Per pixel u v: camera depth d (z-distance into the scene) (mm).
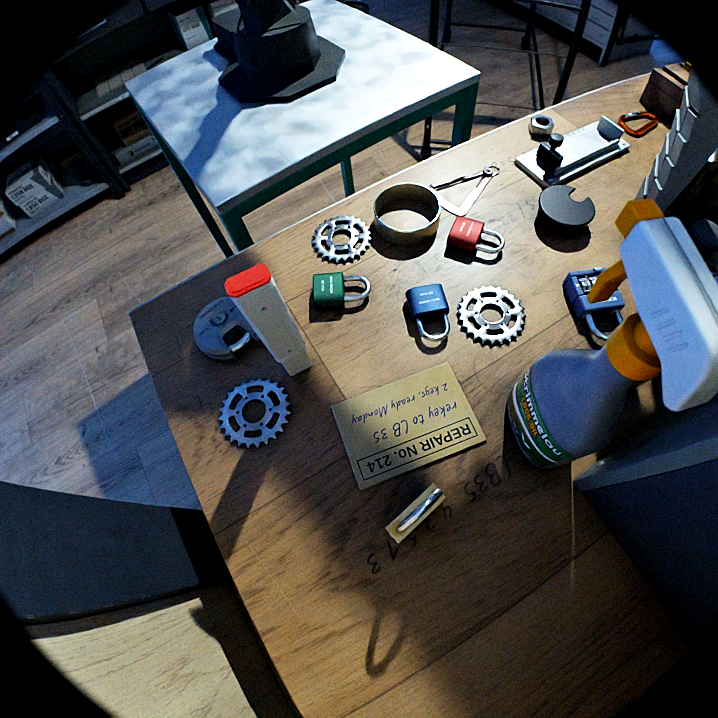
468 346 387
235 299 252
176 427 373
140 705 211
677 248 155
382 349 392
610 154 478
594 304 374
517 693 265
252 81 569
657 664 259
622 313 390
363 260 439
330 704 271
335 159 529
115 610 254
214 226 999
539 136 506
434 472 340
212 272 447
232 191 477
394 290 420
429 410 359
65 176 1730
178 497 1181
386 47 601
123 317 1475
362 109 528
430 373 374
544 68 1994
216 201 472
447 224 452
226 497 343
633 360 183
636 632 273
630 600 284
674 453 198
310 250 450
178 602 334
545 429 278
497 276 418
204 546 419
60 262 1633
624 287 403
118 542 285
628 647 269
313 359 392
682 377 155
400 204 470
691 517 206
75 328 1474
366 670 281
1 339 1487
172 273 1545
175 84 606
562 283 409
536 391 282
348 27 642
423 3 2421
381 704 269
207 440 365
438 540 317
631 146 495
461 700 267
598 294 214
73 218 1748
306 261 444
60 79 1287
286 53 522
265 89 555
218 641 353
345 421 360
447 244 432
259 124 532
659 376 360
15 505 205
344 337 400
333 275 411
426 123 1493
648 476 229
